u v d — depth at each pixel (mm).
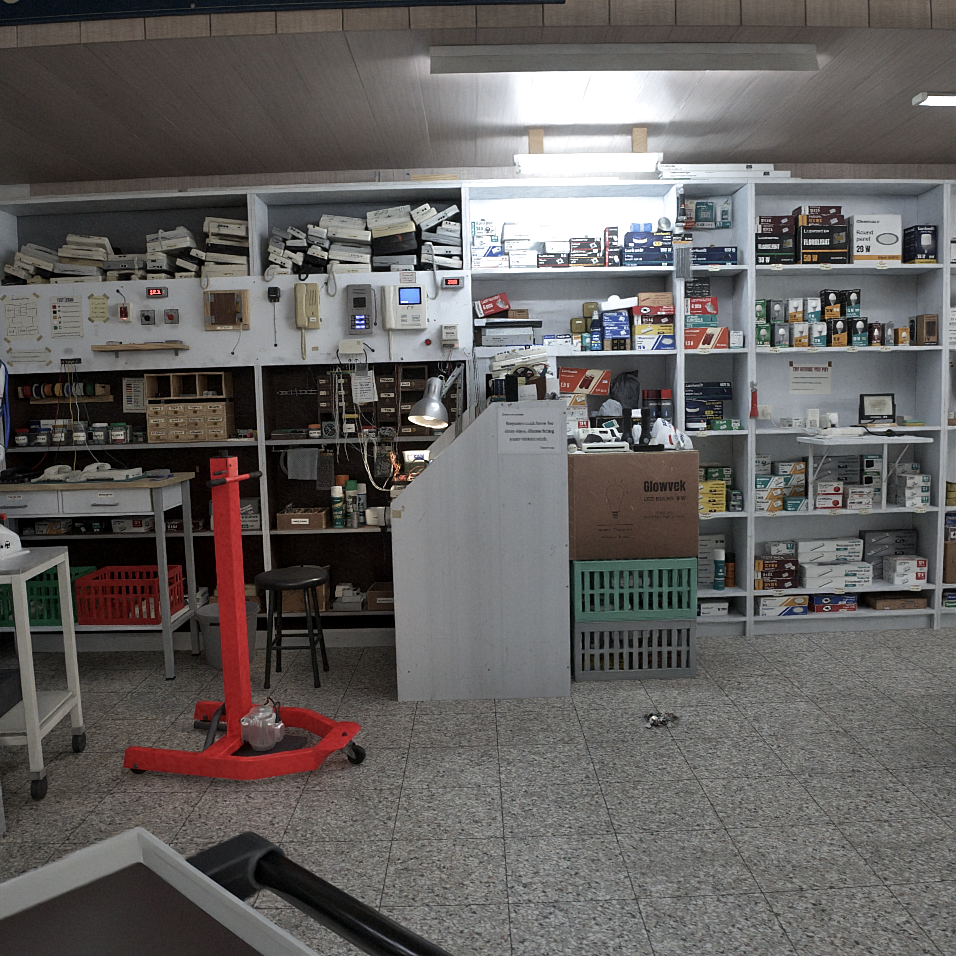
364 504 4044
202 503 4116
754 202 3771
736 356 4016
